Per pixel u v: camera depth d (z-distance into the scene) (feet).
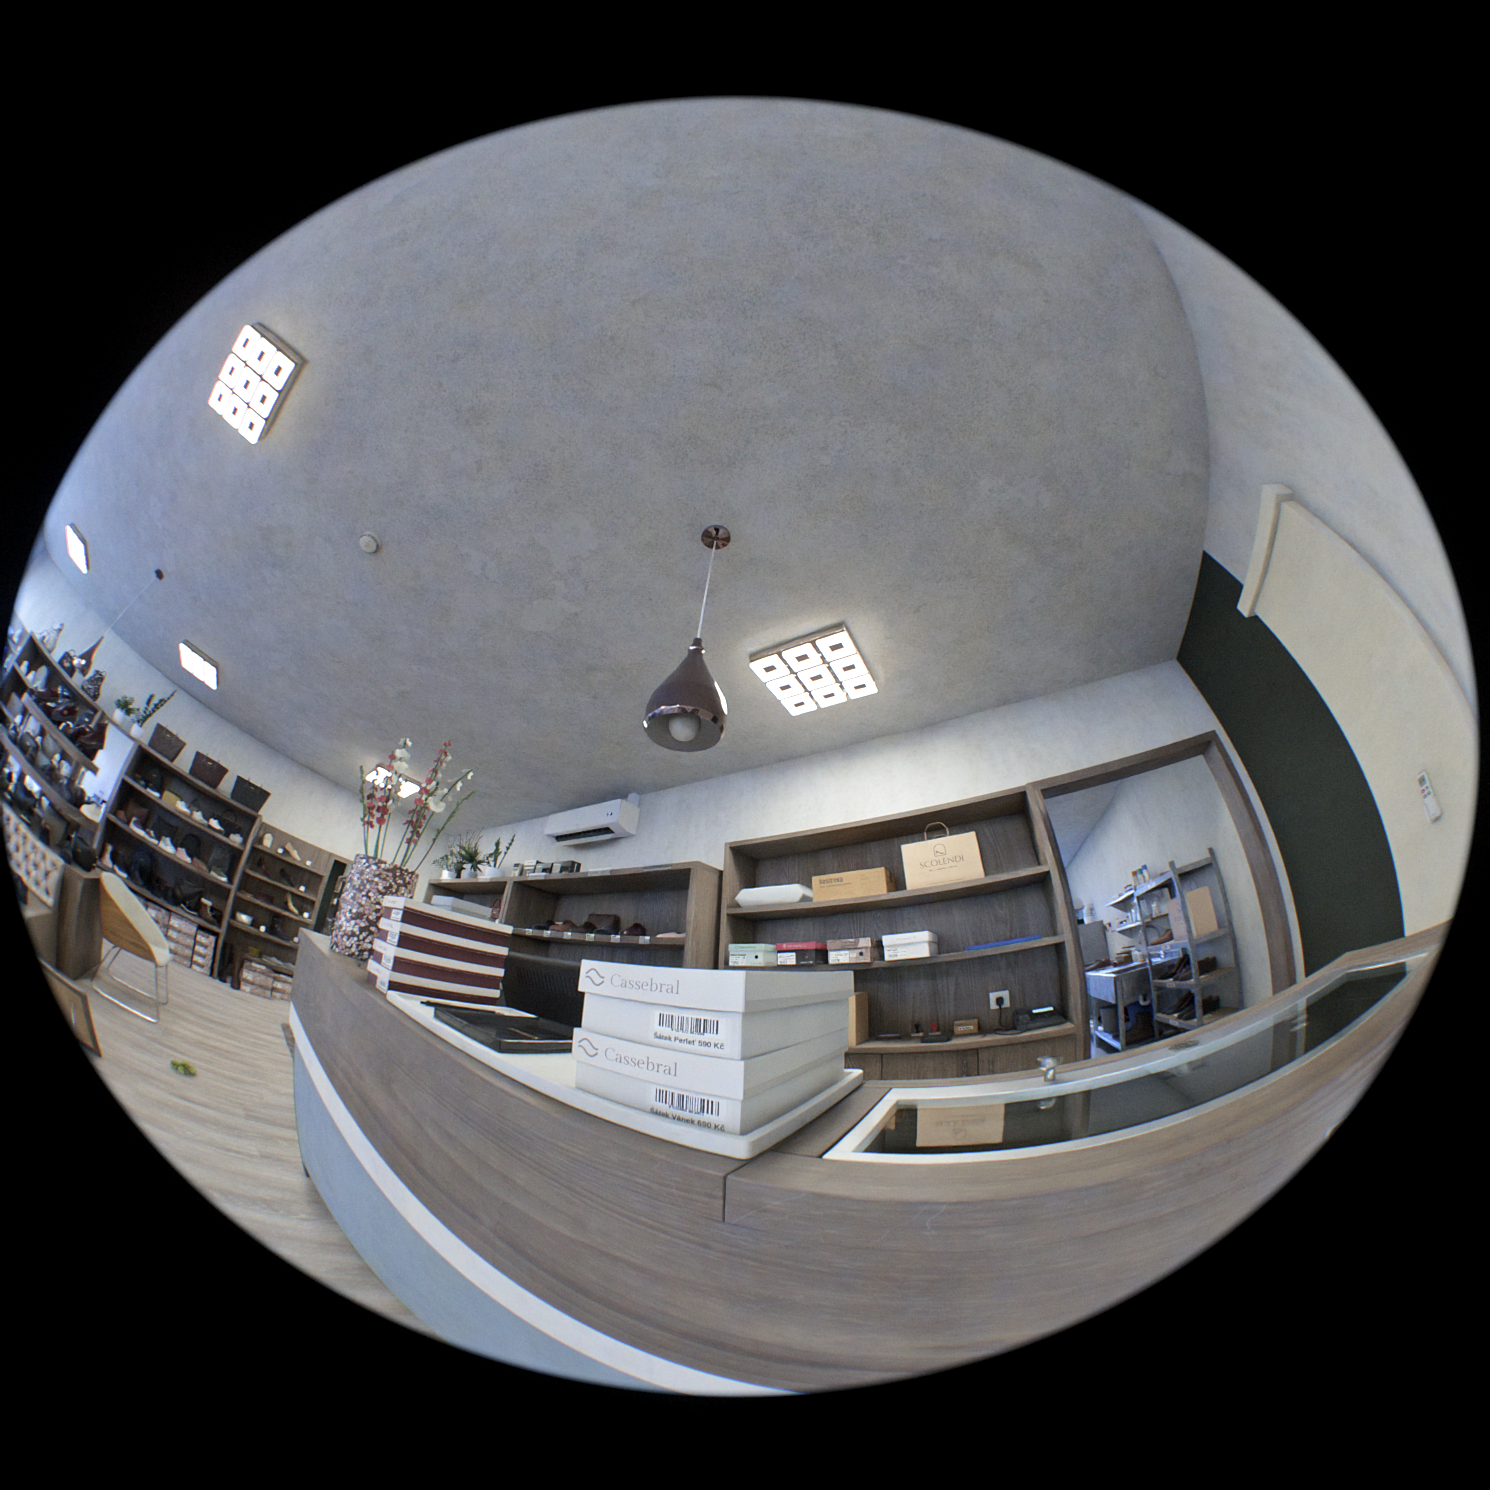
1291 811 2.651
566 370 2.615
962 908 5.550
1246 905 3.644
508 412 2.933
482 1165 0.578
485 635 5.841
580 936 7.102
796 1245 0.285
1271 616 2.322
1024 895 5.149
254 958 6.351
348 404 2.238
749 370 2.738
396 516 3.810
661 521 4.311
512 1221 0.423
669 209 1.036
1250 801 3.547
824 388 2.866
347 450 2.779
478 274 1.352
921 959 4.683
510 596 5.203
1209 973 4.110
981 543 4.259
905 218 0.956
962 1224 0.211
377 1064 1.024
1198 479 2.506
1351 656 1.138
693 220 1.186
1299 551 1.425
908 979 5.334
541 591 5.162
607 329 2.263
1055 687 6.447
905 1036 4.740
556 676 6.731
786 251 1.526
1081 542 3.930
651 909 8.389
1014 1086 0.682
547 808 11.903
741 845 7.185
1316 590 1.398
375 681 6.720
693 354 2.581
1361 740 1.154
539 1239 0.371
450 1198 0.502
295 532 3.551
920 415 2.990
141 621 3.546
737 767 9.292
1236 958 3.571
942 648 5.904
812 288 1.892
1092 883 14.012
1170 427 2.107
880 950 5.498
